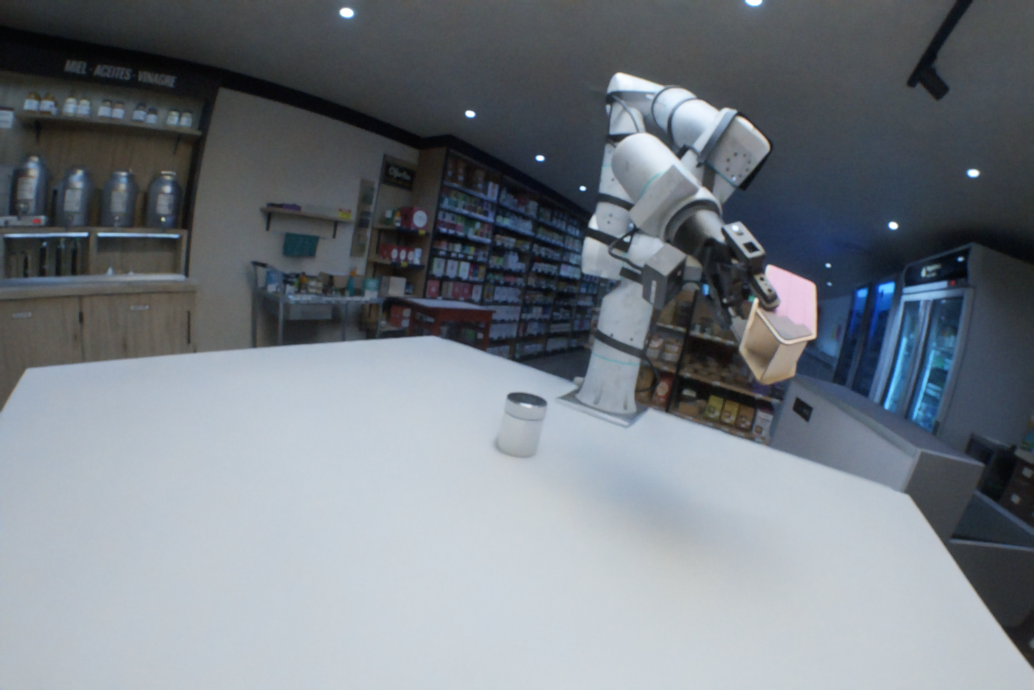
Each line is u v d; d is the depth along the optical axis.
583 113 2.120
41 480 0.230
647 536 0.438
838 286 5.476
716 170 0.487
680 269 0.410
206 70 1.533
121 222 1.312
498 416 0.775
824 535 0.430
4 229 0.752
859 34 0.615
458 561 0.359
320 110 2.285
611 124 0.786
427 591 0.311
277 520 0.352
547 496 0.509
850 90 0.915
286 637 0.221
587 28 1.220
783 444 1.470
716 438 0.823
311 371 0.829
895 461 0.683
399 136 2.917
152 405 0.491
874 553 0.364
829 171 1.707
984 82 0.413
